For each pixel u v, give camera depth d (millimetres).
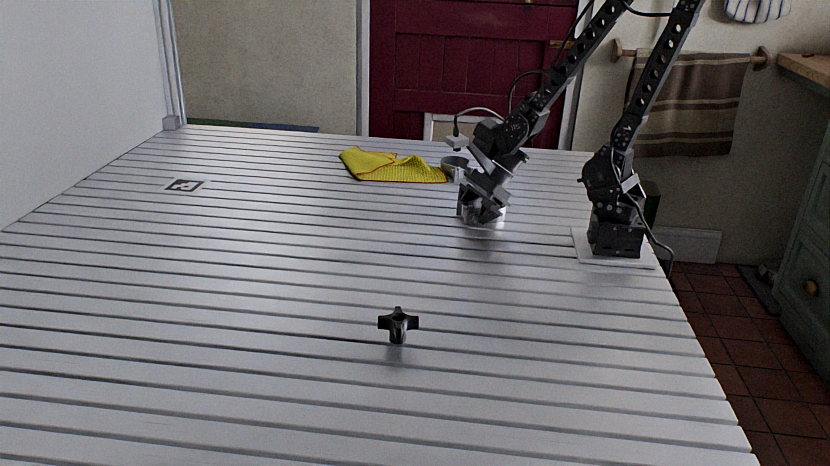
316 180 1556
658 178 2641
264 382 872
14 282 1083
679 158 2593
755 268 2719
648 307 1080
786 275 2225
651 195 2590
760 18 2282
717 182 2617
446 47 2577
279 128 2586
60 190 1430
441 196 1492
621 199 1248
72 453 746
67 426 785
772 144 2521
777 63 2368
